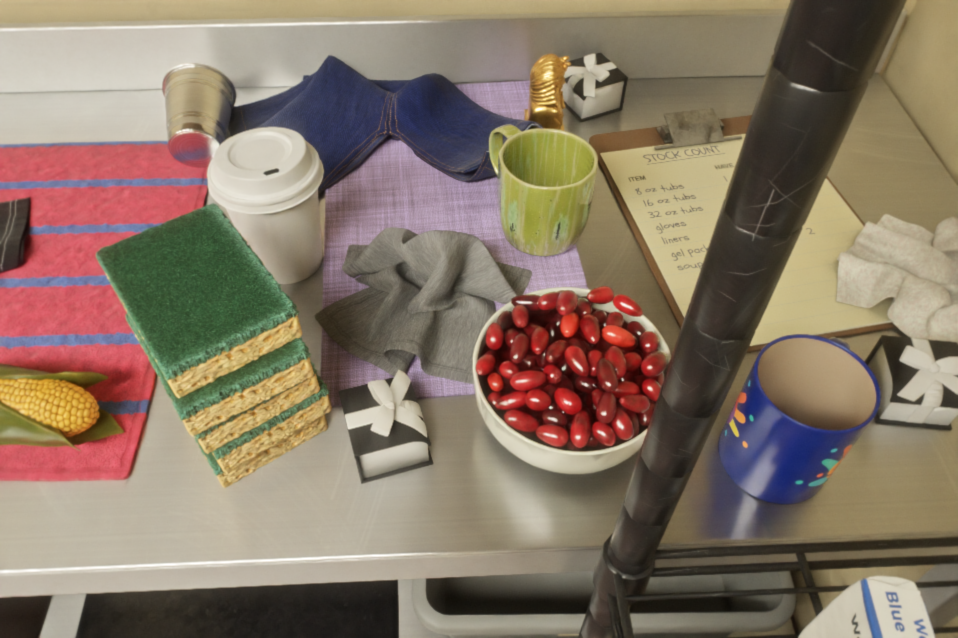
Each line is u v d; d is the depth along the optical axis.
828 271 0.700
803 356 0.543
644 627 1.008
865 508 0.553
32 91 0.887
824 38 0.180
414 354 0.629
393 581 1.226
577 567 0.559
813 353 0.538
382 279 0.667
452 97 0.851
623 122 0.856
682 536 0.538
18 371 0.554
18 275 0.692
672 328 0.661
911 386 0.573
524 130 0.764
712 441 0.588
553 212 0.657
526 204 0.656
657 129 0.839
